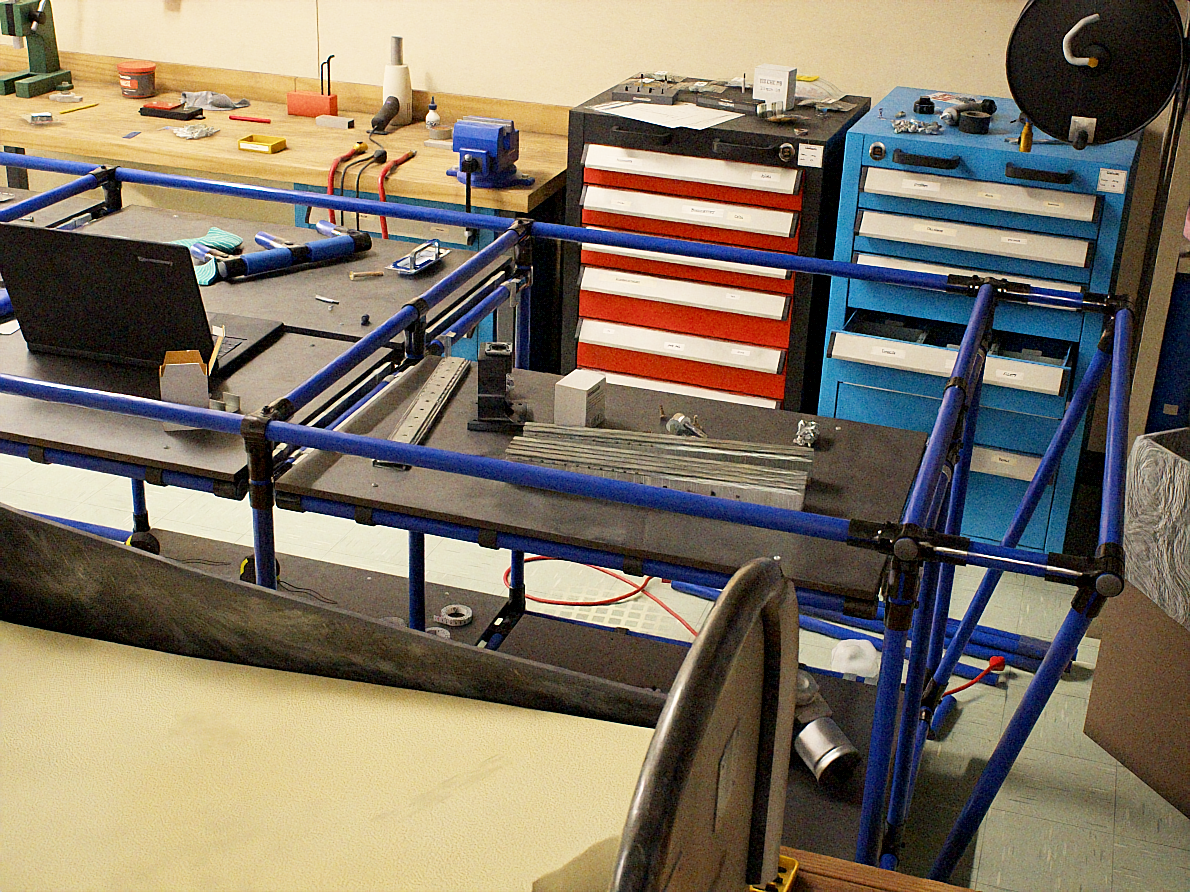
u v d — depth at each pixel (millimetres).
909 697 2543
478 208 4017
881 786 2022
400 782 1187
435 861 1094
